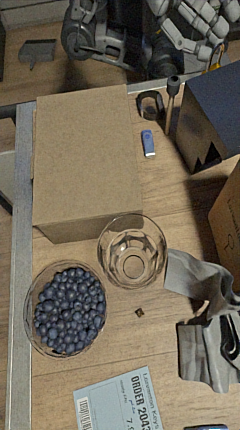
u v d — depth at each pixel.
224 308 0.272
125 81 1.657
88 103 0.404
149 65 0.719
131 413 0.317
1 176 0.759
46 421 0.322
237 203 0.296
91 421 0.317
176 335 0.348
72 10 0.628
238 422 0.309
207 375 0.294
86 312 0.336
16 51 1.829
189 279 0.350
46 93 1.662
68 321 0.336
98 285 0.356
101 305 0.347
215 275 0.312
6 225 1.337
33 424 0.322
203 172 0.437
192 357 0.317
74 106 0.403
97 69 1.712
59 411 0.325
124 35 0.700
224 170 0.436
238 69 0.352
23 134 0.491
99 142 0.375
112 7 1.644
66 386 0.334
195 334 0.316
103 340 0.352
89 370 0.339
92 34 0.668
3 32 1.859
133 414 0.317
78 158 0.367
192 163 0.416
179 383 0.328
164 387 0.327
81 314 0.340
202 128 0.347
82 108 0.401
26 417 0.325
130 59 0.730
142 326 0.355
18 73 1.746
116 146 0.370
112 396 0.325
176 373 0.332
